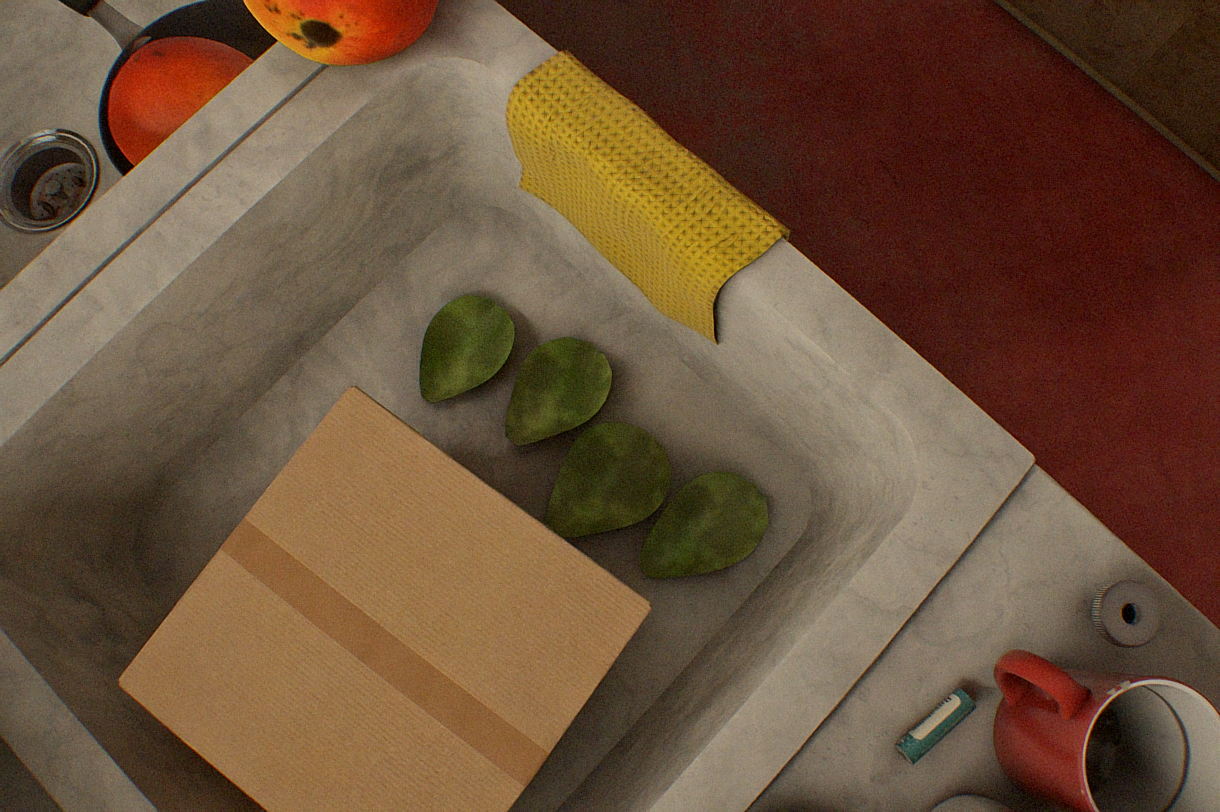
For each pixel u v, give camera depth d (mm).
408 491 443
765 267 499
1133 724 438
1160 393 1436
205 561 641
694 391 670
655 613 637
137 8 744
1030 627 472
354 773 411
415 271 690
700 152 1519
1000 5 1596
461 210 696
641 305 657
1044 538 482
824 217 1496
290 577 432
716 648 612
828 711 448
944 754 457
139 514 637
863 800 452
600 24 1573
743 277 500
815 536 627
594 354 669
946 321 1458
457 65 535
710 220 500
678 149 511
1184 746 398
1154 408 1430
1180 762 400
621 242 578
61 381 482
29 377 480
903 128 1536
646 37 1568
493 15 533
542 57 527
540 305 686
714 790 438
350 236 612
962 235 1492
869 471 547
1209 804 370
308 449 447
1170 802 392
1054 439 1416
